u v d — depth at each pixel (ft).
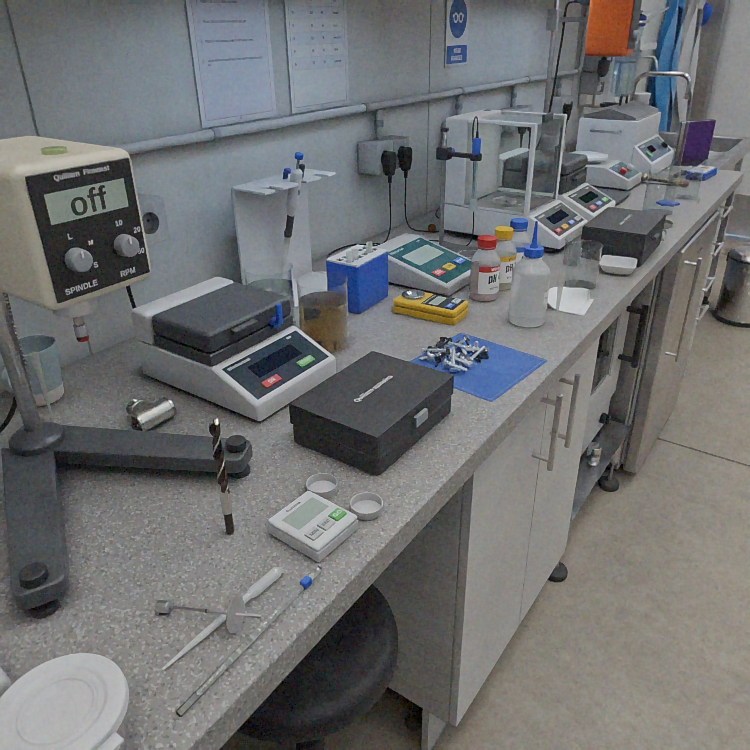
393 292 4.733
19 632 2.110
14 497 2.511
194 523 2.563
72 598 2.233
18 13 3.103
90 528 2.544
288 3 4.446
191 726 1.821
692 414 8.800
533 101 8.146
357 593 2.364
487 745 4.808
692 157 9.264
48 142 2.081
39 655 2.032
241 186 4.223
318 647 3.406
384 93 5.604
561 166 6.035
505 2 6.920
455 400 3.373
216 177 4.339
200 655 2.026
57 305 1.926
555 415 3.980
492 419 3.208
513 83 7.367
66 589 2.168
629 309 6.353
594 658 5.453
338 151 5.301
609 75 10.084
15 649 2.053
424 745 4.718
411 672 4.451
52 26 3.244
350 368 3.249
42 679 1.734
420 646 4.275
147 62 3.716
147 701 1.890
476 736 4.870
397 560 4.061
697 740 4.824
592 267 5.163
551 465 4.147
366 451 2.779
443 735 4.879
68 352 3.779
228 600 2.218
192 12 3.857
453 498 3.569
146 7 3.625
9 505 2.469
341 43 4.982
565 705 5.082
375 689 3.242
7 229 1.860
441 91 6.210
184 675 1.964
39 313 3.574
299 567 2.349
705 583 6.164
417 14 5.699
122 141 3.715
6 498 2.507
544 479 4.626
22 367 2.668
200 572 2.333
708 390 9.364
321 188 5.247
